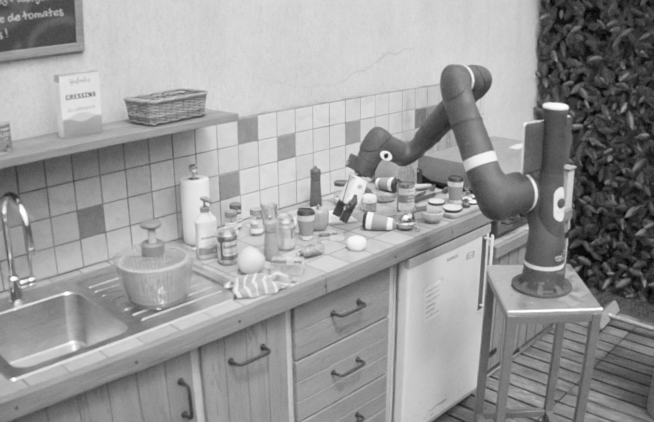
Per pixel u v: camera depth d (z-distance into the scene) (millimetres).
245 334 2096
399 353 2684
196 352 1998
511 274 2453
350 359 2480
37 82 2105
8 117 2058
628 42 3883
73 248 2281
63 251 2256
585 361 2219
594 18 4032
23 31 2025
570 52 4189
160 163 2470
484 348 2604
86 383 1678
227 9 2575
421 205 2893
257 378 2165
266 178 2842
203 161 2603
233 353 2073
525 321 2180
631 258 4115
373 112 3227
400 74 3359
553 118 2151
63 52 2133
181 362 1937
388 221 2630
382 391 2664
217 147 2639
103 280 2229
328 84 3029
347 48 3068
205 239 2370
